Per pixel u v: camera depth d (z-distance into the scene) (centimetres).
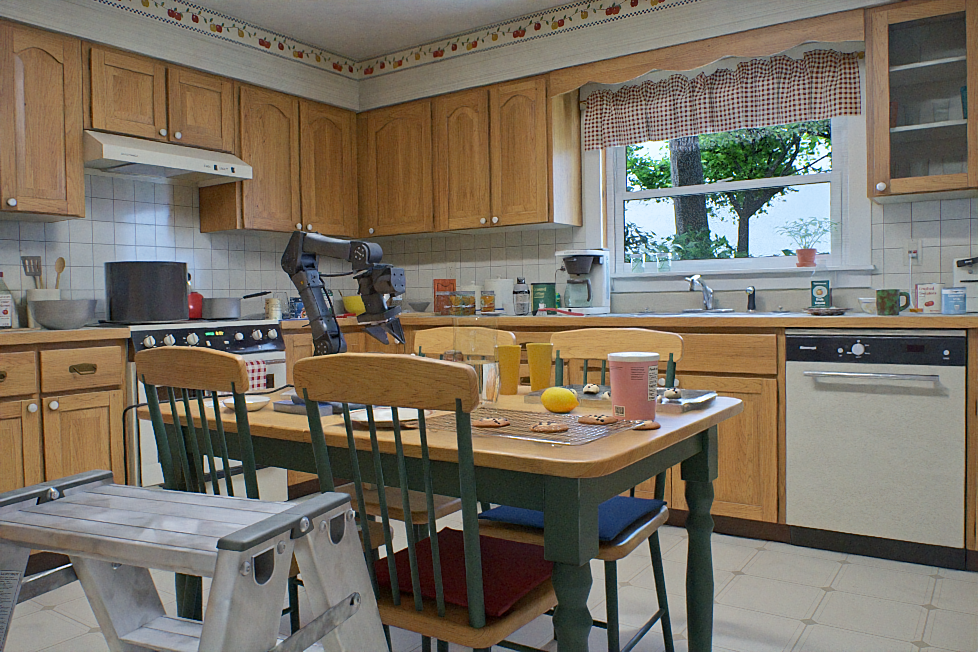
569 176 394.7
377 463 133.8
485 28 396.7
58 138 307.4
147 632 109.0
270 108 397.4
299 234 208.0
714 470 182.1
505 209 395.6
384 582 143.8
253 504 94.8
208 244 403.8
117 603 107.4
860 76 326.7
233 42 375.9
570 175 395.6
